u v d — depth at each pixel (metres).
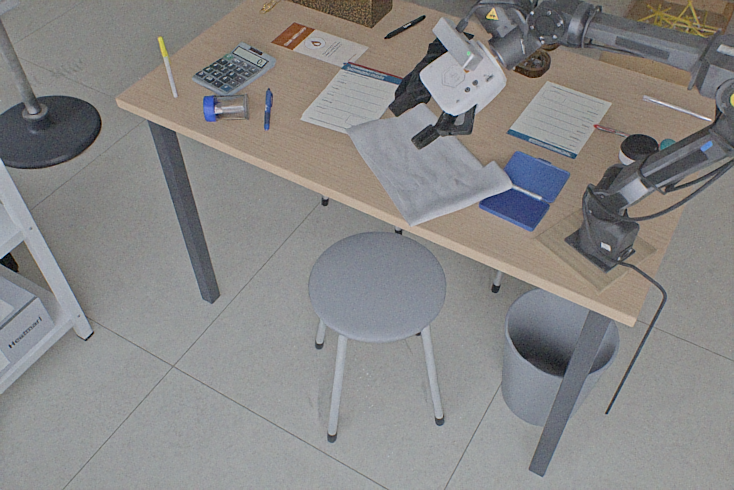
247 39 1.681
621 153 1.284
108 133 2.609
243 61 1.599
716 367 1.959
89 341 2.019
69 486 1.745
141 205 2.369
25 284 2.001
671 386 1.920
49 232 2.291
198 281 2.032
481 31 1.700
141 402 1.892
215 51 1.649
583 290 1.192
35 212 2.349
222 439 1.822
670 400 1.893
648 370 1.952
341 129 1.453
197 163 2.503
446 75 1.076
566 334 1.873
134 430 1.840
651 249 1.233
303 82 1.571
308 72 1.595
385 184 1.358
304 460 1.785
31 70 2.862
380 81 1.559
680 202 0.967
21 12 3.141
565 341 1.890
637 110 1.503
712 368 1.956
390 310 1.535
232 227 2.303
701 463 1.779
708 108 1.507
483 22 1.057
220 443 1.815
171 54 2.935
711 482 1.748
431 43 1.647
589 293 1.188
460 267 2.191
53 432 1.838
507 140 1.442
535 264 1.229
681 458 1.787
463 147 1.413
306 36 1.686
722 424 1.848
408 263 1.621
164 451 1.802
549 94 1.539
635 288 1.195
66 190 2.416
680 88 1.552
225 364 1.967
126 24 3.080
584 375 1.384
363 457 1.790
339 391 1.681
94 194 2.403
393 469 1.769
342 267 1.613
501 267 1.242
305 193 2.404
